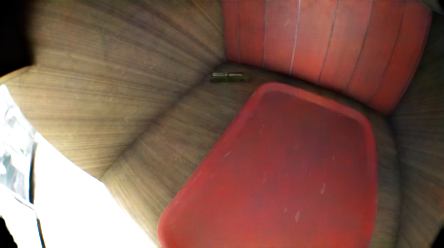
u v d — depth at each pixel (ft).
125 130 0.869
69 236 1.051
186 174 0.763
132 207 0.611
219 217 0.563
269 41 1.257
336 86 1.126
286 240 0.445
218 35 1.390
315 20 0.866
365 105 0.999
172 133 0.984
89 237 1.256
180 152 0.869
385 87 0.749
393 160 0.559
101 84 0.617
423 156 0.258
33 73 0.211
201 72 1.400
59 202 1.551
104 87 0.641
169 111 1.154
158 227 0.479
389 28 0.446
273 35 1.190
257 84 1.314
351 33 0.733
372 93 0.886
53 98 0.361
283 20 1.031
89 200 1.840
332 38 0.875
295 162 0.715
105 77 0.626
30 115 0.234
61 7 0.211
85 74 0.506
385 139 0.702
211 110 1.115
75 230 1.232
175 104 1.211
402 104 0.619
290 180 0.650
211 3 1.093
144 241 0.480
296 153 0.753
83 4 0.314
